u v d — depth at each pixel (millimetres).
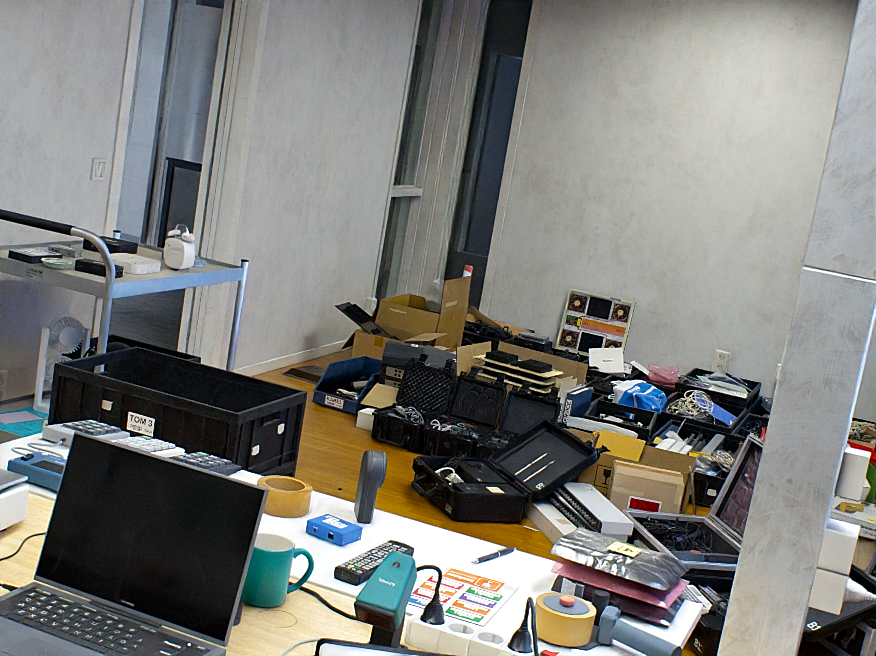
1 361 4728
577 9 7752
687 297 7688
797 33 7302
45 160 4712
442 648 1914
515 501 4913
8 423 4297
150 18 8527
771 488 1855
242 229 6171
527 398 5710
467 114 8128
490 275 8115
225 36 5953
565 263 7943
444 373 5886
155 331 7218
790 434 1837
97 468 1876
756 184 7472
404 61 7497
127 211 8746
